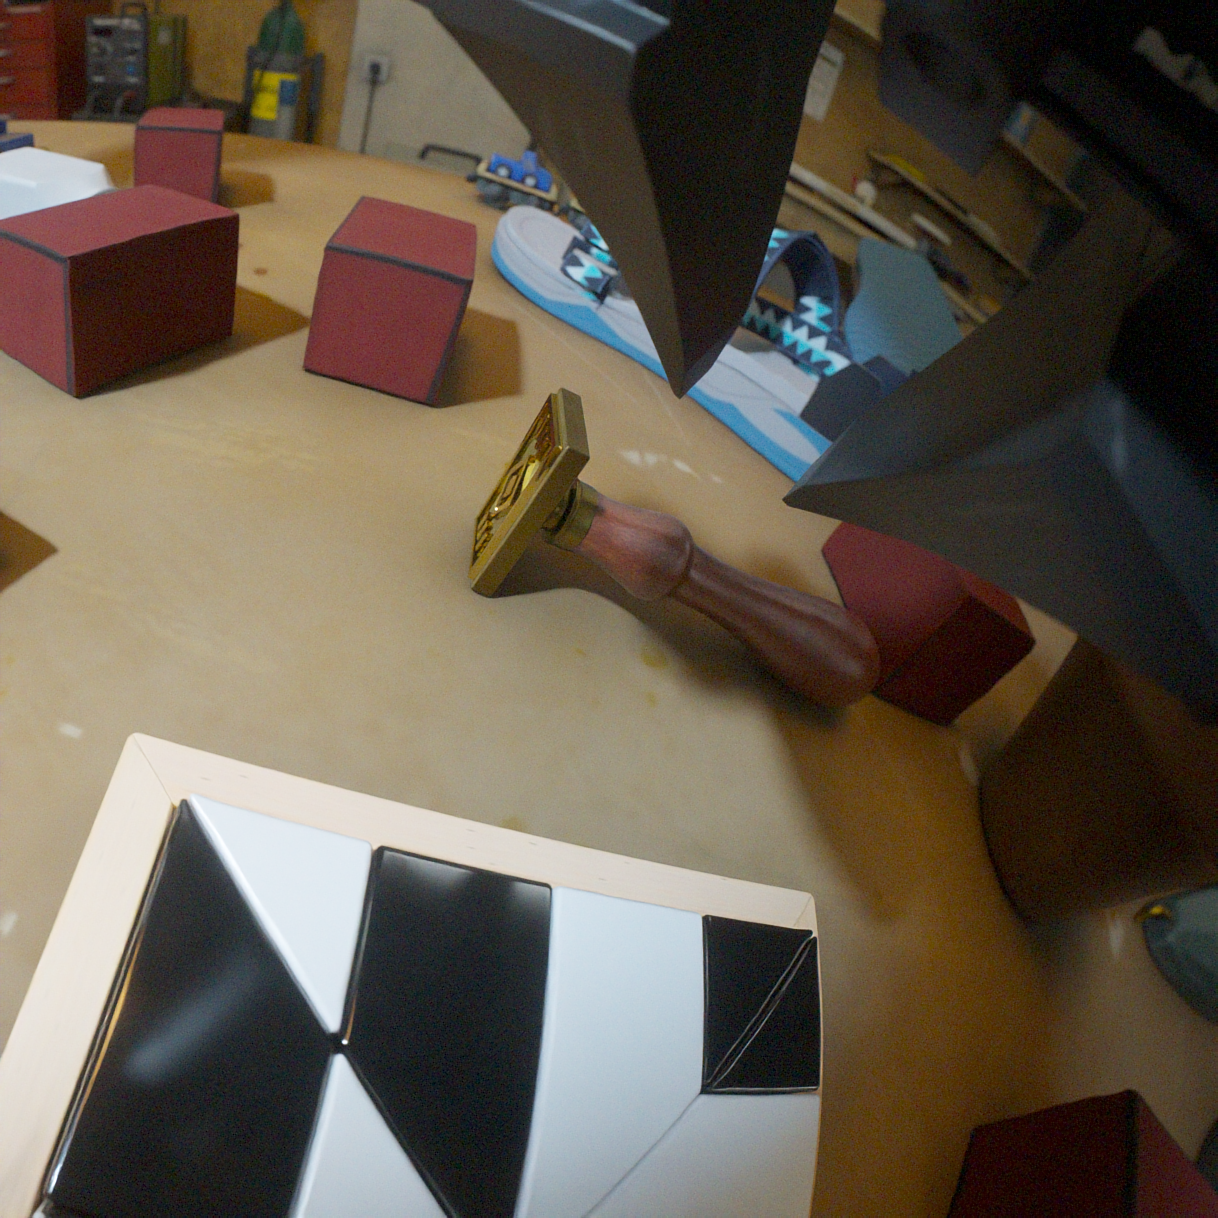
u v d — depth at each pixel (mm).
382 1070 72
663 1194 57
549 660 154
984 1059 70
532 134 53
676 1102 65
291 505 185
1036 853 85
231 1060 74
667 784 132
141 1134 68
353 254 192
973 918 97
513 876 88
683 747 138
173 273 206
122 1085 71
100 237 186
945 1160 58
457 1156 65
